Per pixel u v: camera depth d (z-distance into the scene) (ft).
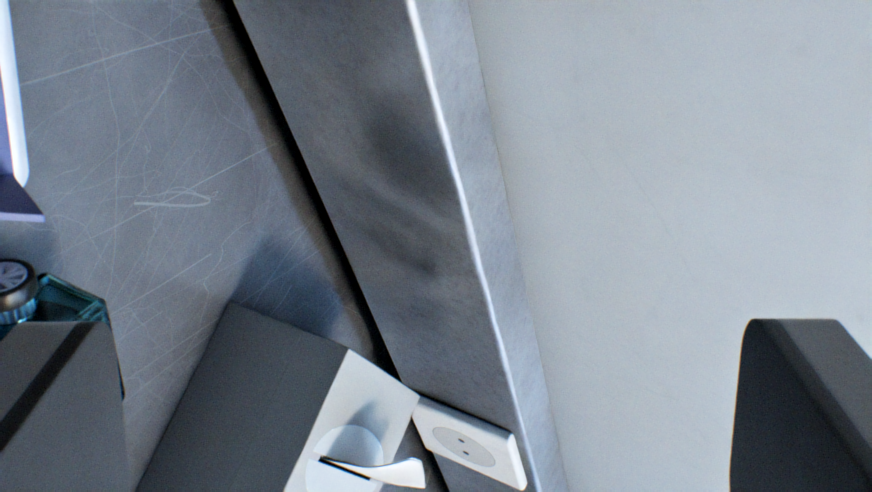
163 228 1.693
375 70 1.455
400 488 2.935
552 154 1.645
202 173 1.738
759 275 1.639
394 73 1.438
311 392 1.805
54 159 1.449
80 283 1.565
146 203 1.639
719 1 1.242
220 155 1.766
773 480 0.291
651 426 2.273
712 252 1.649
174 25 1.578
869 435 0.244
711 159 1.473
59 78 1.416
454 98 1.493
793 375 0.273
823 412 0.253
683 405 2.120
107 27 1.463
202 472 1.815
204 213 1.775
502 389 2.158
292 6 1.430
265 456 1.790
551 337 2.164
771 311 1.702
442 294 1.932
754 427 0.307
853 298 1.573
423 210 1.710
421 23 1.343
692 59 1.337
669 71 1.373
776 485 0.288
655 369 2.054
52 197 1.467
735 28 1.263
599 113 1.509
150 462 1.852
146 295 1.706
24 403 0.259
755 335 0.305
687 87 1.381
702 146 1.460
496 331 1.957
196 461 1.825
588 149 1.590
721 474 2.294
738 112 1.373
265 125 1.854
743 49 1.283
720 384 1.976
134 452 1.806
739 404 0.322
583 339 2.101
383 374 1.968
